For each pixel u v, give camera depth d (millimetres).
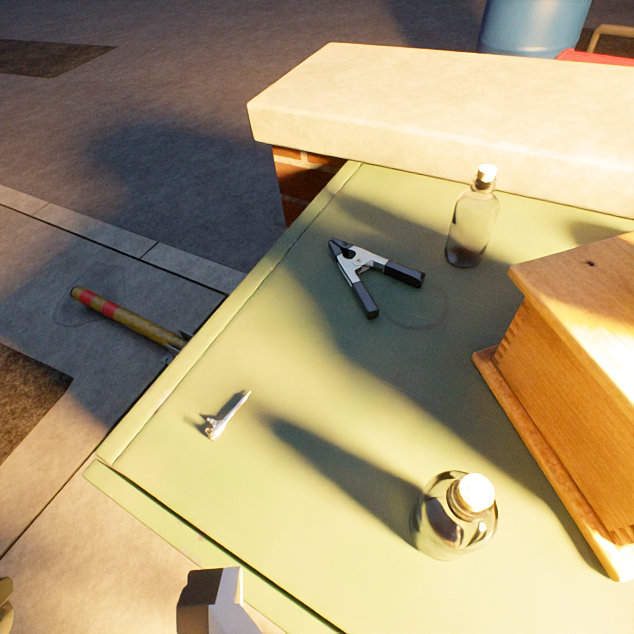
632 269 224
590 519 232
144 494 284
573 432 234
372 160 508
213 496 274
